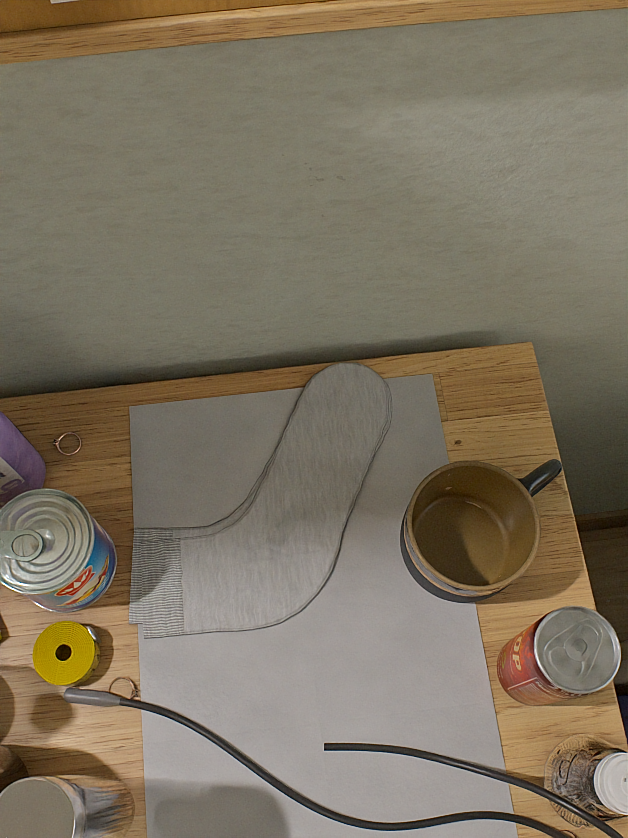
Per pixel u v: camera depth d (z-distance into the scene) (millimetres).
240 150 488
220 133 473
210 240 567
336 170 515
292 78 441
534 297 692
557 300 701
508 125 494
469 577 636
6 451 590
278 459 675
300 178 518
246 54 422
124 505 667
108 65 418
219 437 687
